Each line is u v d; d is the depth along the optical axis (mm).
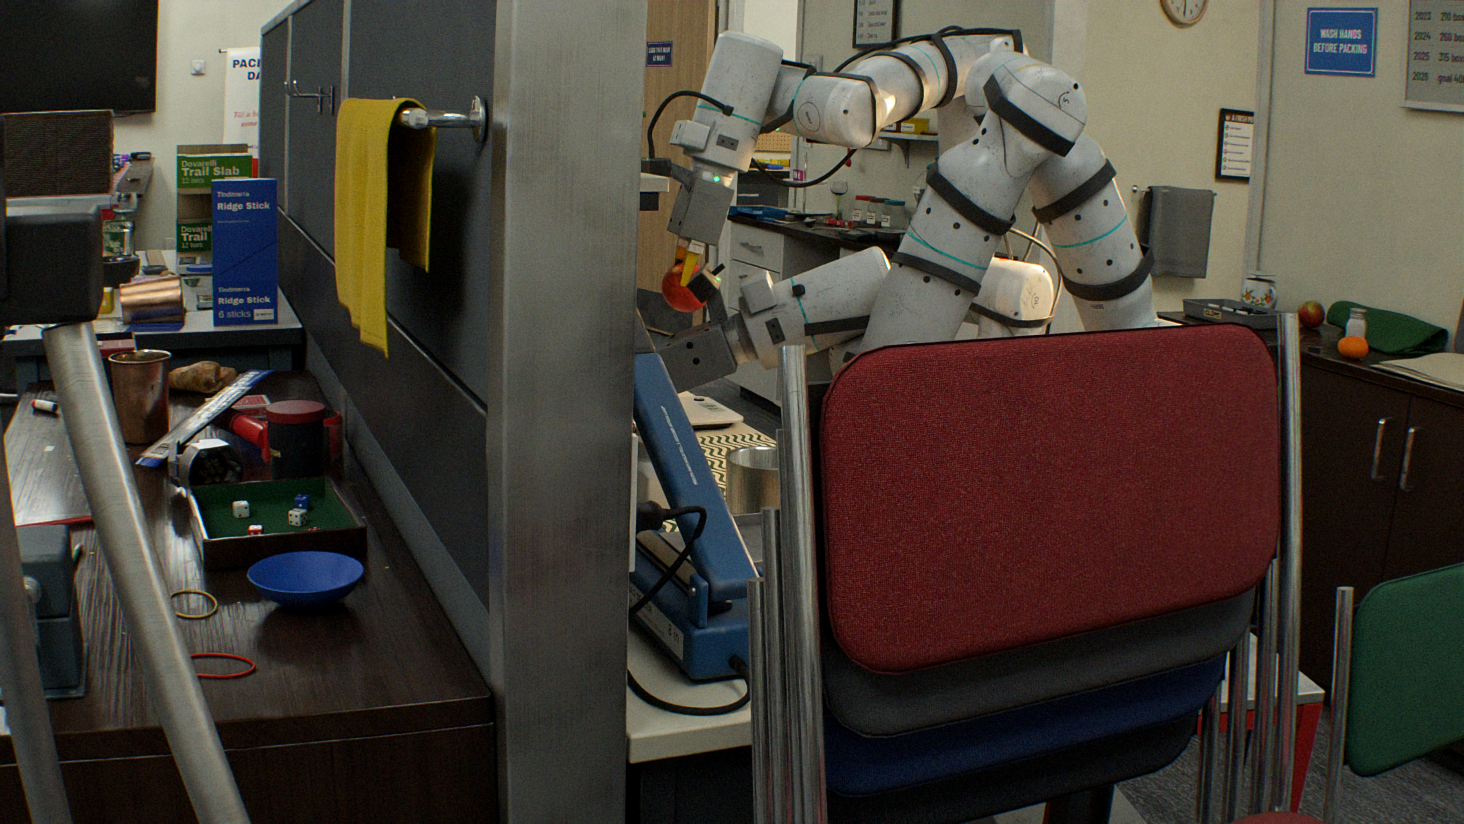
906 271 1509
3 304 447
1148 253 1594
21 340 2035
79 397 468
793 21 8004
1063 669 946
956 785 997
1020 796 1026
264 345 2215
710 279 1614
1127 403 916
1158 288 5595
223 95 7638
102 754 894
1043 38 4274
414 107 1012
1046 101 1418
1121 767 1069
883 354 841
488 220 971
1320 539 2769
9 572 524
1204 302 3275
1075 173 1521
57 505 1389
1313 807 2366
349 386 1716
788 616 858
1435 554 2464
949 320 1515
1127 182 5408
